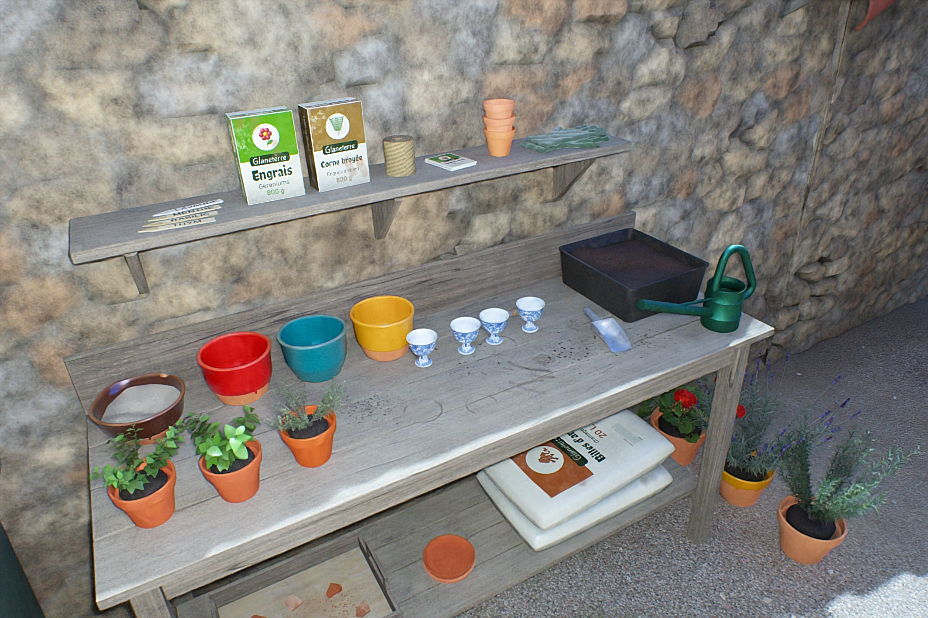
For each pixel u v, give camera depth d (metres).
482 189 1.879
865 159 2.765
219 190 1.511
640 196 2.189
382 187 1.502
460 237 1.918
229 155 1.491
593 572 2.110
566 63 1.838
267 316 1.644
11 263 1.361
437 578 1.820
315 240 1.677
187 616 1.764
